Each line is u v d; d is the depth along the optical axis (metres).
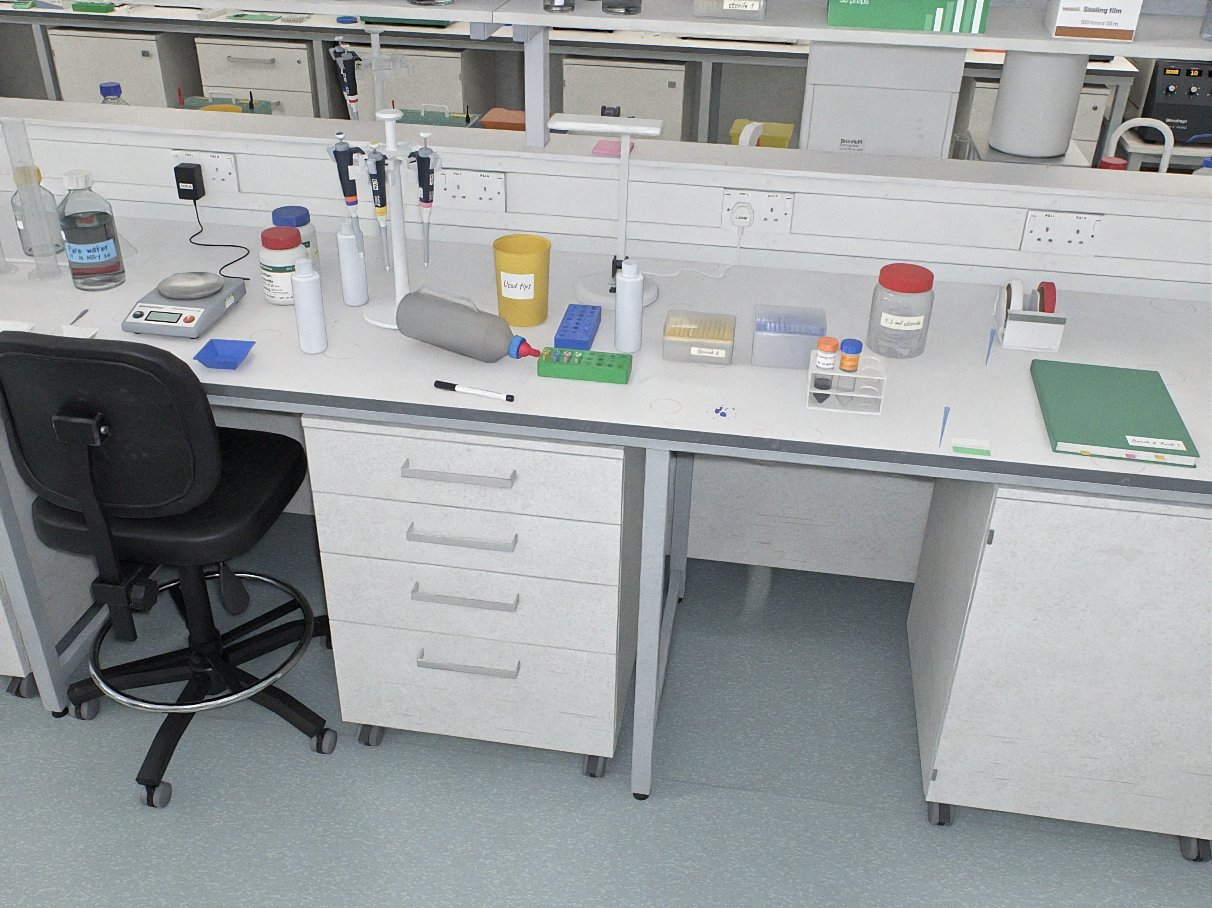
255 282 2.332
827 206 2.377
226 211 2.608
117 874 2.151
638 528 2.345
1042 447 1.814
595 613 2.130
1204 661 1.963
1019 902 2.139
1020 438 1.838
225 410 2.868
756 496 2.740
